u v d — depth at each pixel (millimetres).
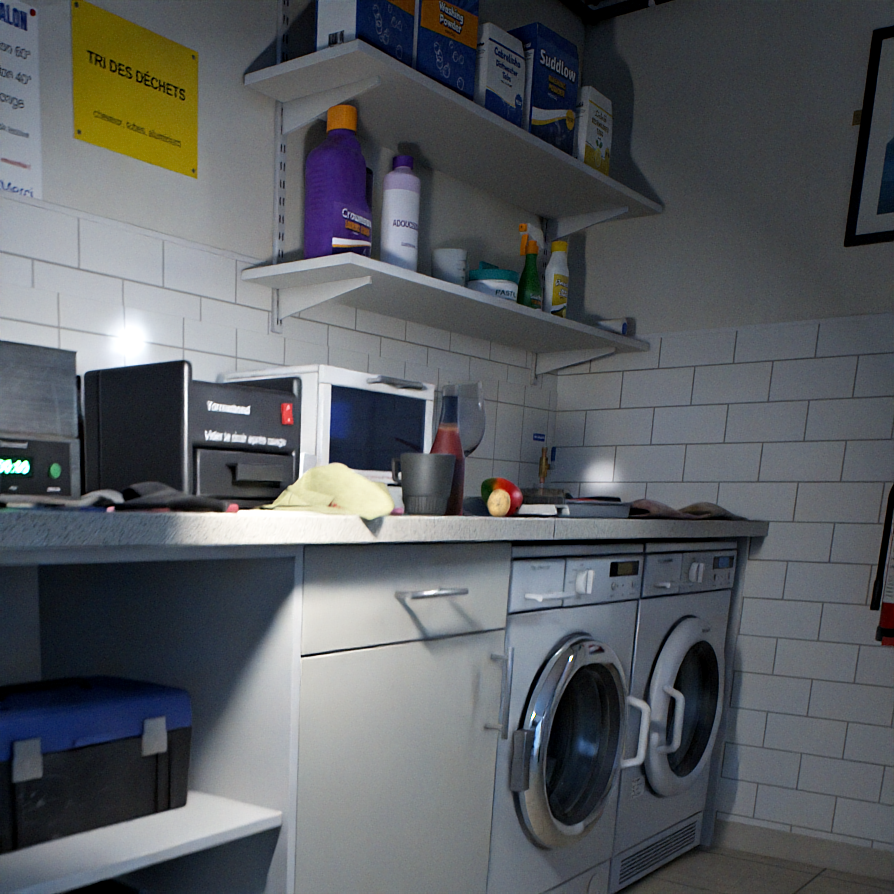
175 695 1594
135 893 1666
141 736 1551
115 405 1658
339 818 1725
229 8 2041
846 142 2640
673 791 2733
